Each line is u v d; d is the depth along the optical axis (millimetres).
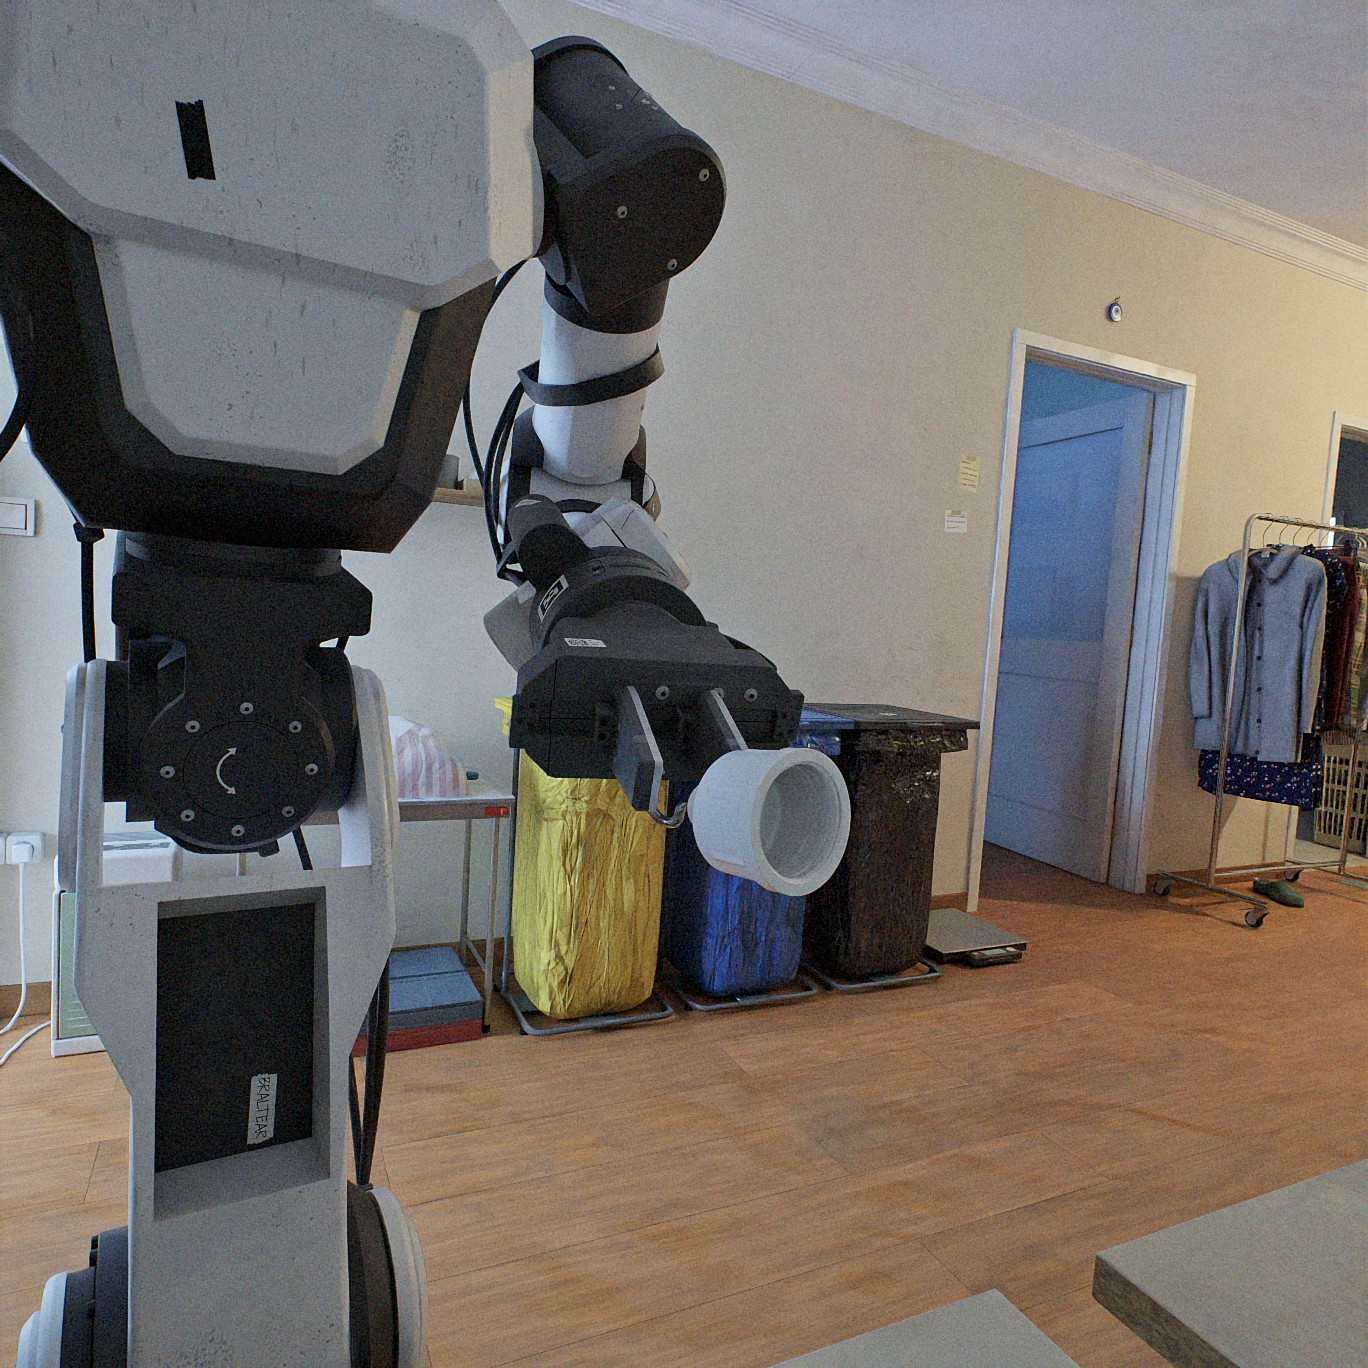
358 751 567
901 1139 1859
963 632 3292
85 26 371
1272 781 3604
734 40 2674
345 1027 504
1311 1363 365
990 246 3185
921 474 3147
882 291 3010
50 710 2128
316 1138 527
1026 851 4321
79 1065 1947
